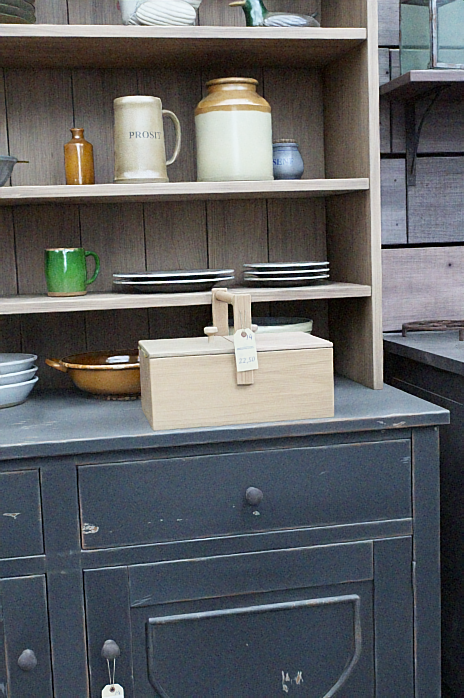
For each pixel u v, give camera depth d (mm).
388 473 1476
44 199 1588
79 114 1782
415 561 1503
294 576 1463
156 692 1440
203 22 1810
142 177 1577
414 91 1825
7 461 1350
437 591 1518
